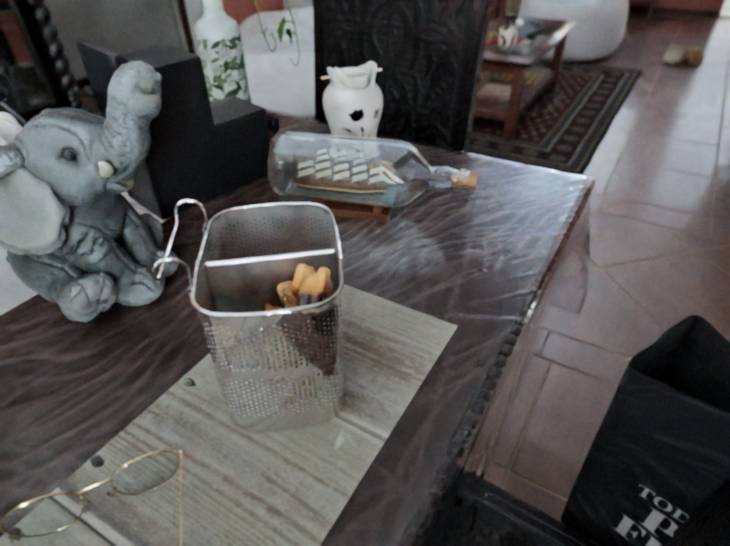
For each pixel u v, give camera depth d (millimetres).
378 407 475
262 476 421
